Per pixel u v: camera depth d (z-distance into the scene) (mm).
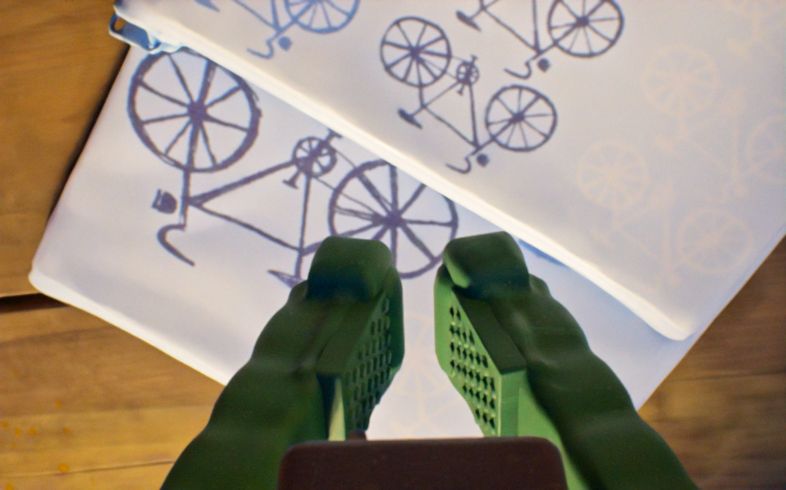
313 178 300
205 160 299
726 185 280
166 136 297
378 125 282
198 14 272
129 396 343
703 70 269
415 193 301
